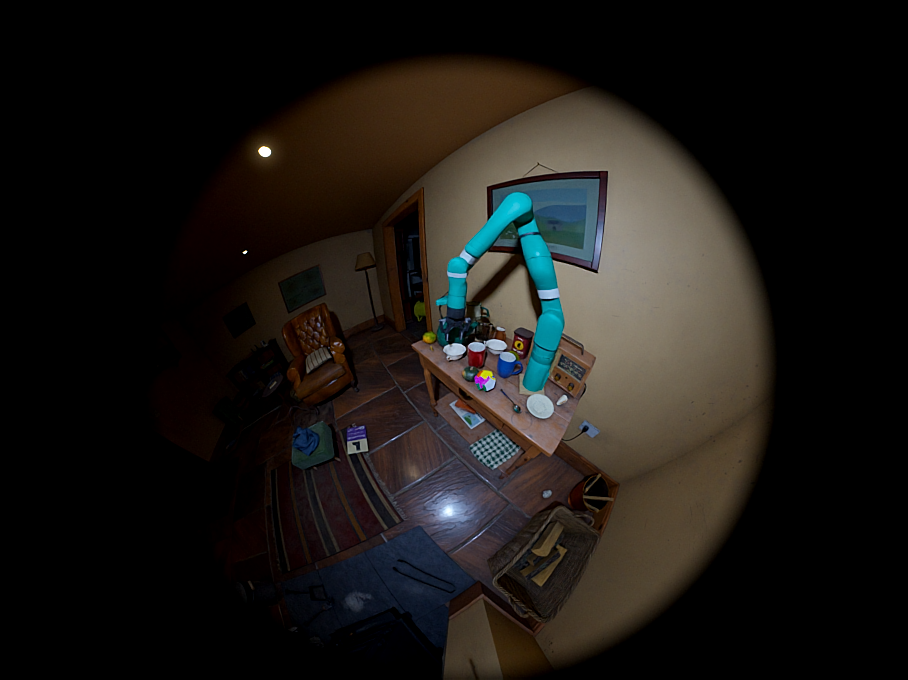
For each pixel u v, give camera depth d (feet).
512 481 2.914
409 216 5.416
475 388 2.101
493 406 1.861
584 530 1.074
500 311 3.069
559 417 1.634
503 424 1.954
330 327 4.466
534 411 1.716
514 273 2.346
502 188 1.281
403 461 3.410
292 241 2.663
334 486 2.429
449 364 2.503
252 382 4.176
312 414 4.206
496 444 3.226
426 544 1.721
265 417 3.488
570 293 1.745
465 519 2.255
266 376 4.901
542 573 0.778
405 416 4.528
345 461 3.104
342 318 8.222
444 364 2.506
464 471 3.241
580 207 0.781
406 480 3.002
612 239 0.767
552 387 2.040
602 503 1.420
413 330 8.983
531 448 1.642
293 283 4.522
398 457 3.485
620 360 1.436
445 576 1.108
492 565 1.117
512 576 0.982
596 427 2.112
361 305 8.760
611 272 1.041
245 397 3.550
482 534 1.926
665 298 0.541
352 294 7.881
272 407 4.008
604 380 1.784
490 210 1.720
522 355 2.524
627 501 1.021
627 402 1.449
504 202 0.807
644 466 1.092
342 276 6.708
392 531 1.889
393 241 5.551
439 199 2.253
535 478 2.860
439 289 4.254
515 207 0.797
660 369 0.851
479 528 2.052
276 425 3.373
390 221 4.205
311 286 5.520
